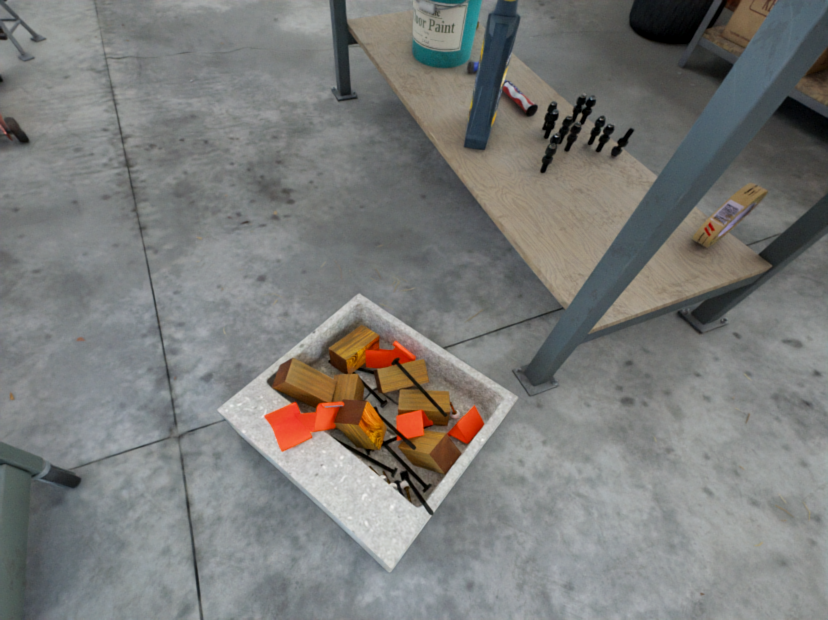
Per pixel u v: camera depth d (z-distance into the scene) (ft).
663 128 5.303
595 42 6.509
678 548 2.672
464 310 3.690
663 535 2.709
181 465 2.851
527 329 3.590
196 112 5.191
